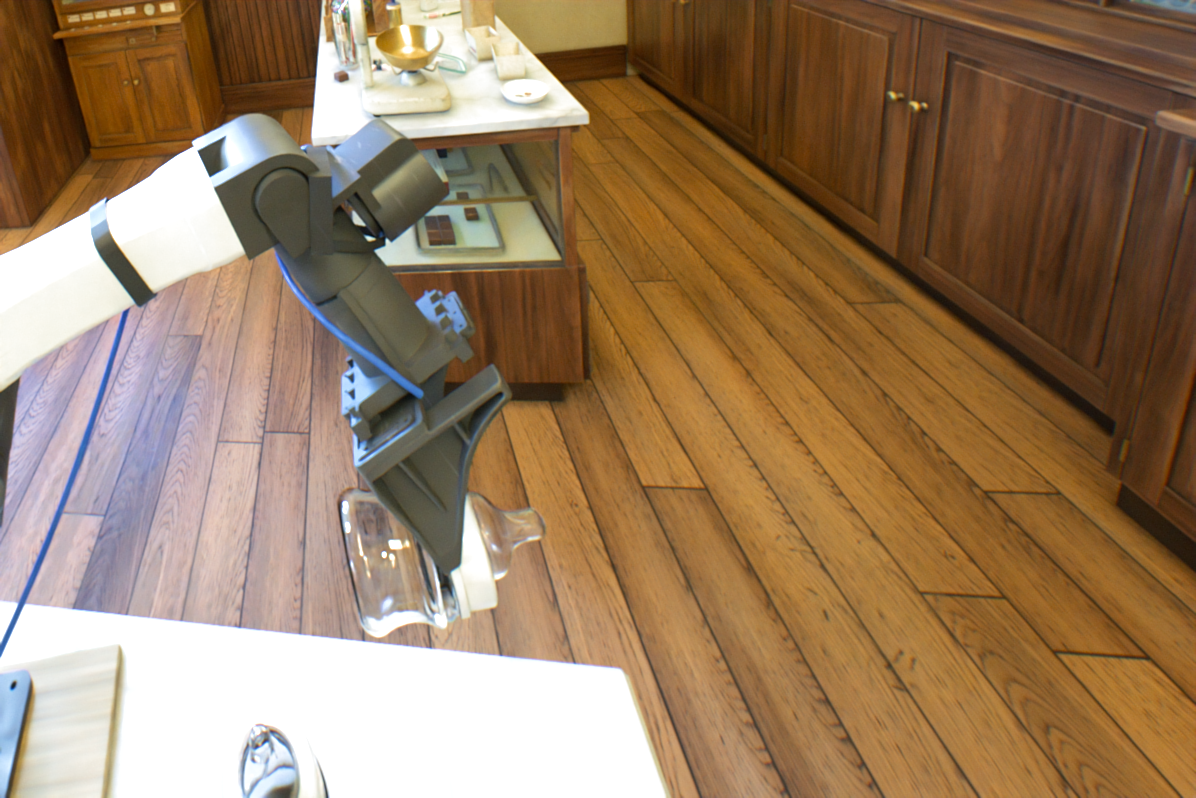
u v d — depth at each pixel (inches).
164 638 20.80
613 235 83.85
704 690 40.16
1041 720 36.02
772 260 74.22
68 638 21.33
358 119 58.98
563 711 17.27
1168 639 38.07
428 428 12.78
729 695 39.70
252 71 146.78
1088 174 47.12
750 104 88.94
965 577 42.94
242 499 58.47
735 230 80.29
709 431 56.22
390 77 62.92
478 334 60.68
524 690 17.85
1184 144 37.73
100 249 13.13
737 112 92.32
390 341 14.14
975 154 56.05
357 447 13.53
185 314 84.85
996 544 44.33
